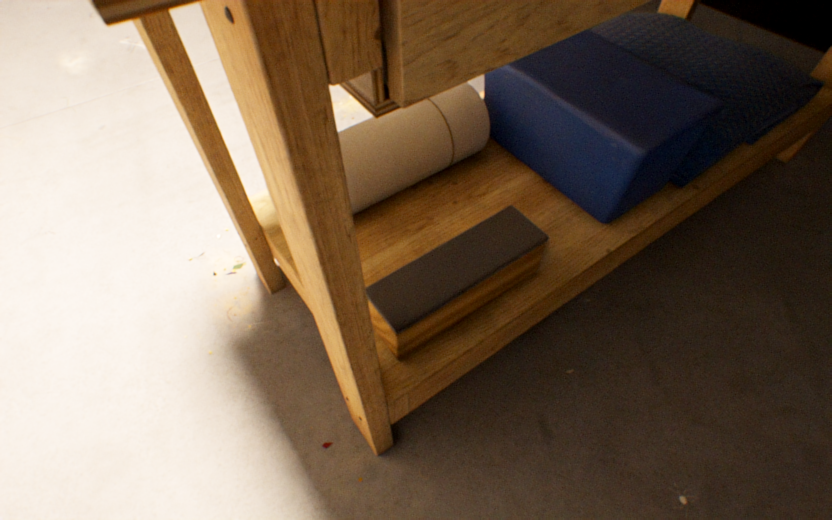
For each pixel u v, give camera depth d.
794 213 1.204
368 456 0.864
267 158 0.348
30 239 1.182
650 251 1.138
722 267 1.107
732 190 1.256
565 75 0.859
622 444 0.872
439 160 0.935
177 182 1.298
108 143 1.399
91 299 1.074
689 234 1.168
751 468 0.846
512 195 0.957
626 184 0.807
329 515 0.807
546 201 0.946
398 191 0.944
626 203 0.877
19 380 0.961
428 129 0.896
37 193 1.277
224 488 0.835
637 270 1.105
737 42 1.085
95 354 0.992
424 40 0.295
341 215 0.362
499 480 0.837
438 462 0.857
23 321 1.042
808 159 1.322
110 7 0.145
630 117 0.784
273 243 0.903
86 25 1.809
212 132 0.728
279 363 0.976
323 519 0.804
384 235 0.898
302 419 0.906
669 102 0.807
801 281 1.081
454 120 0.917
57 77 1.603
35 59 1.668
